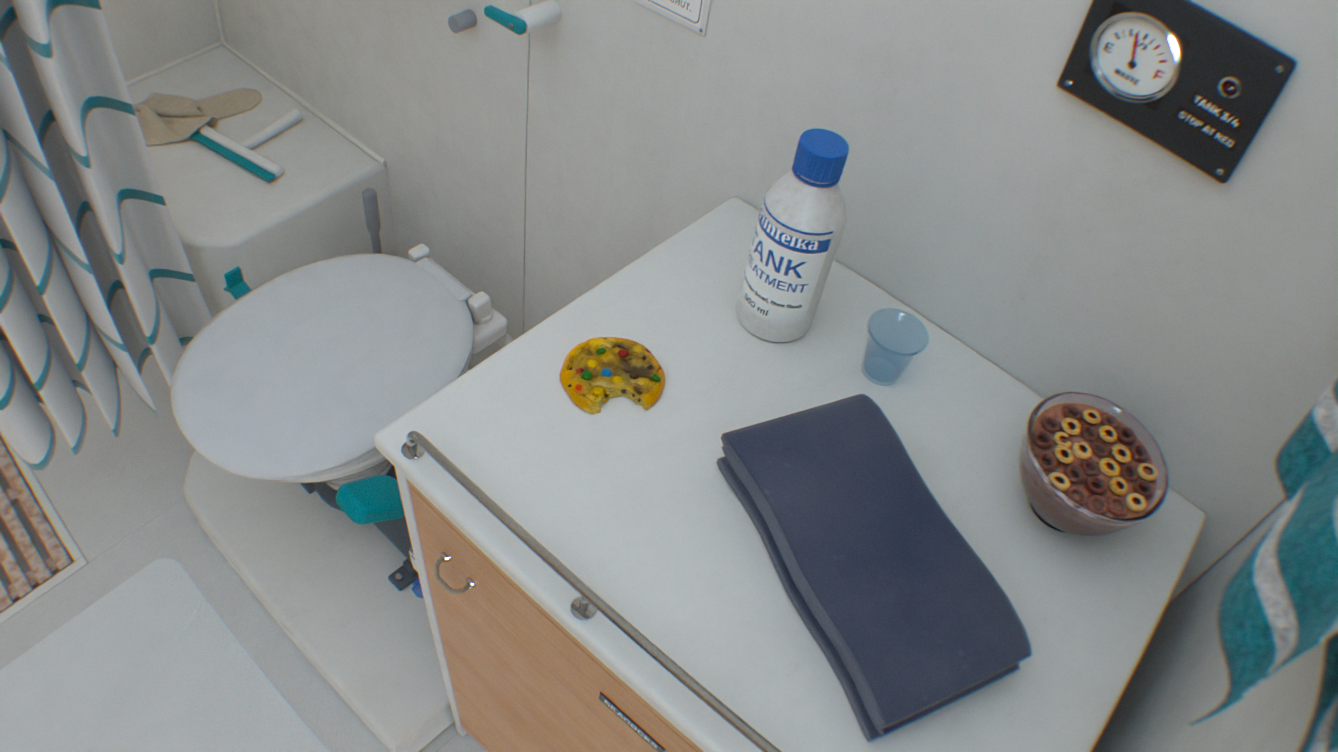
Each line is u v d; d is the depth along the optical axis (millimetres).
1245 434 670
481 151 1251
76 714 1224
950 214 778
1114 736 685
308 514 1419
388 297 1240
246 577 1340
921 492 662
